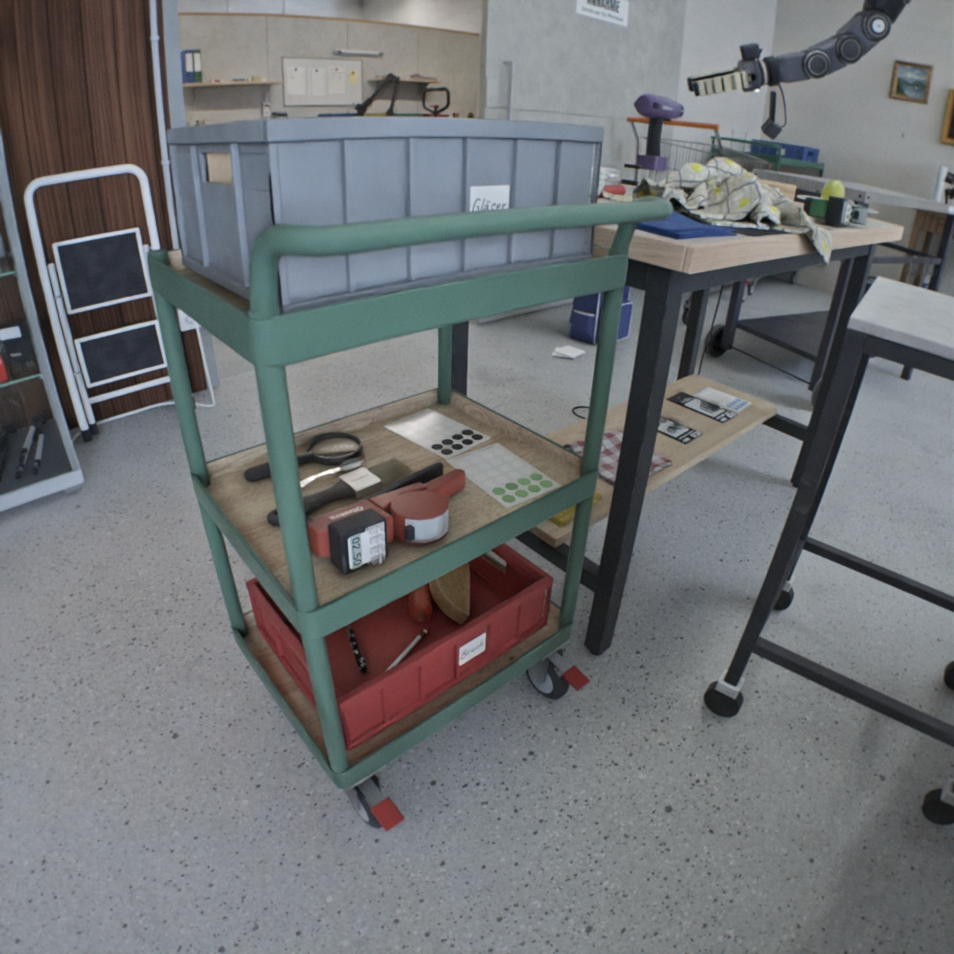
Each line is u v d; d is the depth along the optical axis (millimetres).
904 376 2617
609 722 1042
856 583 1367
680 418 1634
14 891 684
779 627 1245
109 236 1708
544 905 762
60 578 1288
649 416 895
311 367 2418
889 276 3721
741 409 1703
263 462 898
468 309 573
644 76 2931
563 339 2800
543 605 1079
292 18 5493
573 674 1011
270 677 920
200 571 1346
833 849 808
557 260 676
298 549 562
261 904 739
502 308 602
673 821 873
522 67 2429
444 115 6745
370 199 502
